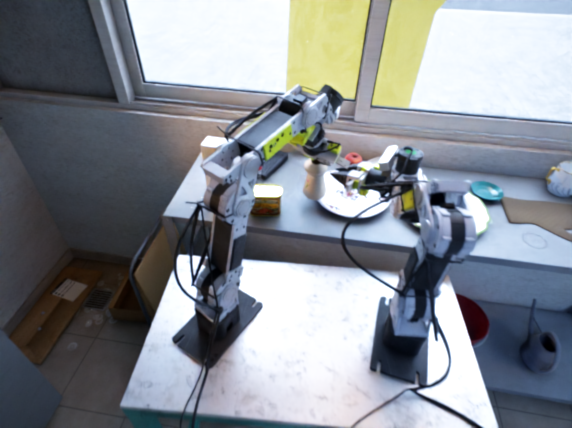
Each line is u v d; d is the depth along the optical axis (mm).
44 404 1370
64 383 1592
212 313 864
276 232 1098
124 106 1439
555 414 1536
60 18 1291
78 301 1876
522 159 1290
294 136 814
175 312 963
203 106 1429
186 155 1518
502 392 1596
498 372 1517
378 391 823
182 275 1053
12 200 1673
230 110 1408
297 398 808
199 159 1357
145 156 1557
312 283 1040
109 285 1974
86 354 1689
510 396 1584
